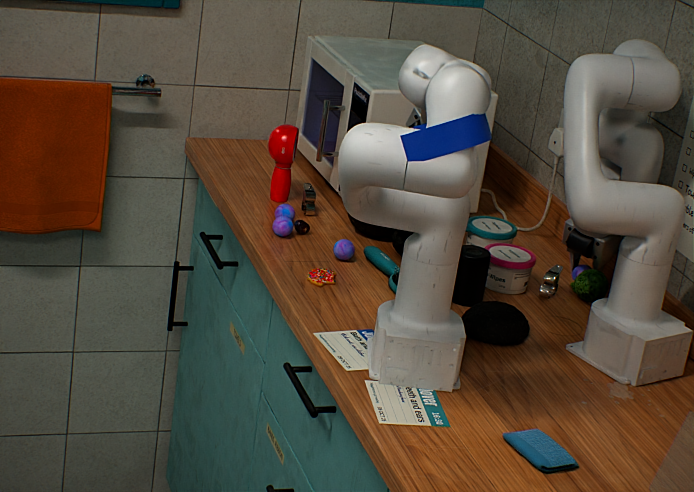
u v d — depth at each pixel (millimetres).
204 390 2915
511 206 2828
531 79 2848
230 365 2725
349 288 2342
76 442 3179
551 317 2347
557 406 2054
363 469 2033
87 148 2851
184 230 3060
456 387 2054
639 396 2121
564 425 2003
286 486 2378
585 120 2121
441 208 1988
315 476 2235
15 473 3164
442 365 2029
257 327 2554
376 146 1800
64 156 2840
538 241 2667
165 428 3233
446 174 1795
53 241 2981
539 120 2813
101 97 2815
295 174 2826
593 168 2100
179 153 2989
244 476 2622
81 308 3058
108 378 3142
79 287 3038
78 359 3102
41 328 3048
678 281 2341
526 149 2865
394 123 2592
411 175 1801
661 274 2143
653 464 1934
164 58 2900
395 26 3023
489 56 3034
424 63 1912
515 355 2193
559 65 2738
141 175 2982
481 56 3072
